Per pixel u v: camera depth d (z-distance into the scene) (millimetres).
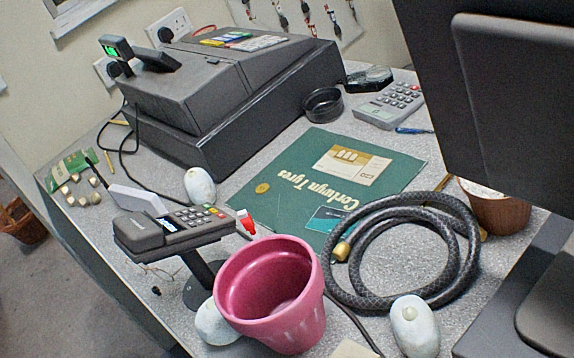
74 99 1474
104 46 1129
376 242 780
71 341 2206
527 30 332
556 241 558
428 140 920
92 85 1499
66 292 2494
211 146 999
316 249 808
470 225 690
